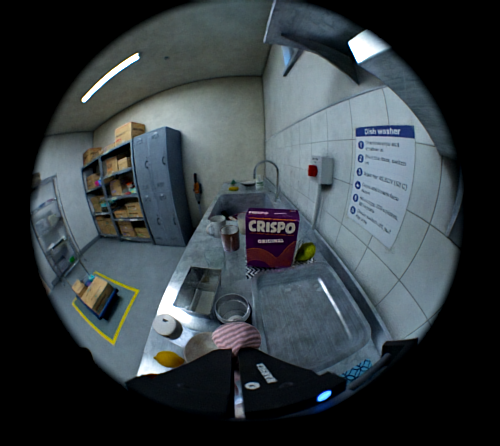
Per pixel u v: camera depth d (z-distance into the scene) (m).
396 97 0.078
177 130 1.578
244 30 0.394
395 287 0.137
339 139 0.360
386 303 0.145
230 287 0.387
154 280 1.238
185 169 1.915
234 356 0.055
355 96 0.207
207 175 1.977
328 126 0.402
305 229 0.677
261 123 1.704
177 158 1.704
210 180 2.010
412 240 0.121
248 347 0.069
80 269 0.840
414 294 0.072
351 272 0.326
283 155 1.056
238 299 0.253
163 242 1.894
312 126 0.523
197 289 0.368
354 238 0.335
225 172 1.975
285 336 0.218
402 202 0.155
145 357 0.105
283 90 0.772
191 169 1.923
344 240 0.388
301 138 0.672
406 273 0.118
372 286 0.218
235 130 1.735
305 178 0.701
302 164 0.718
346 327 0.188
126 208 1.821
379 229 0.231
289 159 0.926
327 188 0.495
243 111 1.619
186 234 2.015
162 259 1.619
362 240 0.297
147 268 1.401
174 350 0.160
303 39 0.119
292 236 0.391
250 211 0.415
